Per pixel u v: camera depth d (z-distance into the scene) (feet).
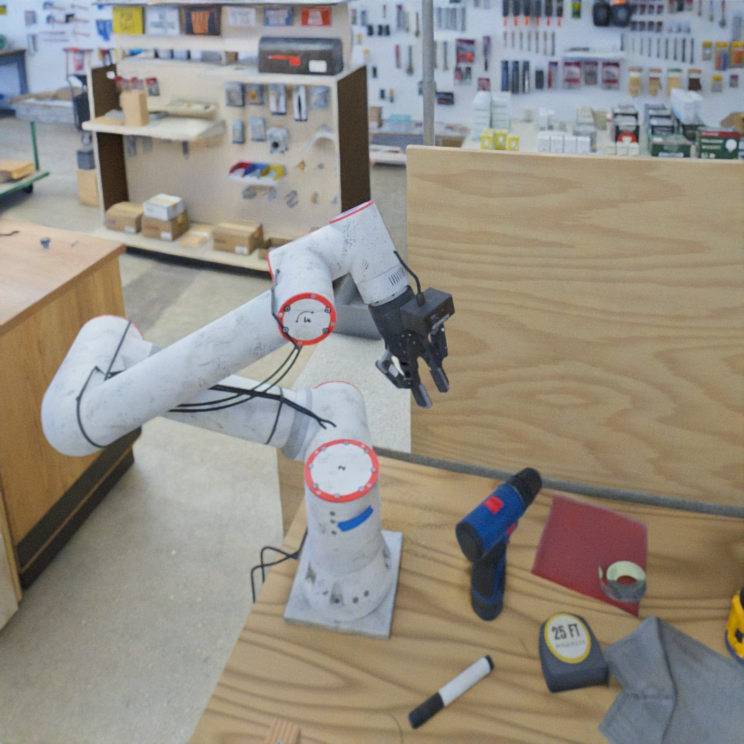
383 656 2.352
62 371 2.606
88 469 5.766
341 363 4.471
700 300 2.962
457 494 3.223
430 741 2.031
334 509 2.468
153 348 2.934
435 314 2.559
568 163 3.099
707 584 2.585
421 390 2.661
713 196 2.899
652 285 3.028
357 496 2.488
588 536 2.898
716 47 16.186
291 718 2.115
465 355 3.375
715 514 3.033
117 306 6.383
